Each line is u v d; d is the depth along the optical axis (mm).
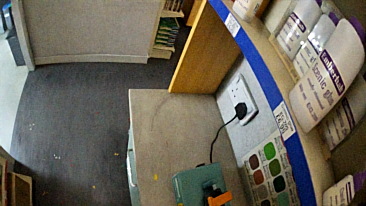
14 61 1089
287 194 322
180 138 537
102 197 1020
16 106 919
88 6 1162
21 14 713
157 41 1946
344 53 83
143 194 396
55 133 1078
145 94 578
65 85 1355
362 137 96
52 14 1009
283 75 240
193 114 614
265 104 449
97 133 1279
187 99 643
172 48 2089
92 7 1189
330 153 160
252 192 466
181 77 573
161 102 586
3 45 1026
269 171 406
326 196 108
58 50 1335
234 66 593
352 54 69
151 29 1619
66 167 994
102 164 1162
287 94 203
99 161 1163
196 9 2541
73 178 981
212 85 666
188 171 404
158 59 2082
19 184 484
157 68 1986
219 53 527
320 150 179
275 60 261
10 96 901
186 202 355
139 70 1857
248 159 504
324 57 123
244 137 540
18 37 822
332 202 89
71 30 1254
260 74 230
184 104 623
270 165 406
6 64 984
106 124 1360
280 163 368
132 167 712
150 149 477
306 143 159
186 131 561
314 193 114
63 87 1333
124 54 1758
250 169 490
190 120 593
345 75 88
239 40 273
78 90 1400
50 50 1275
